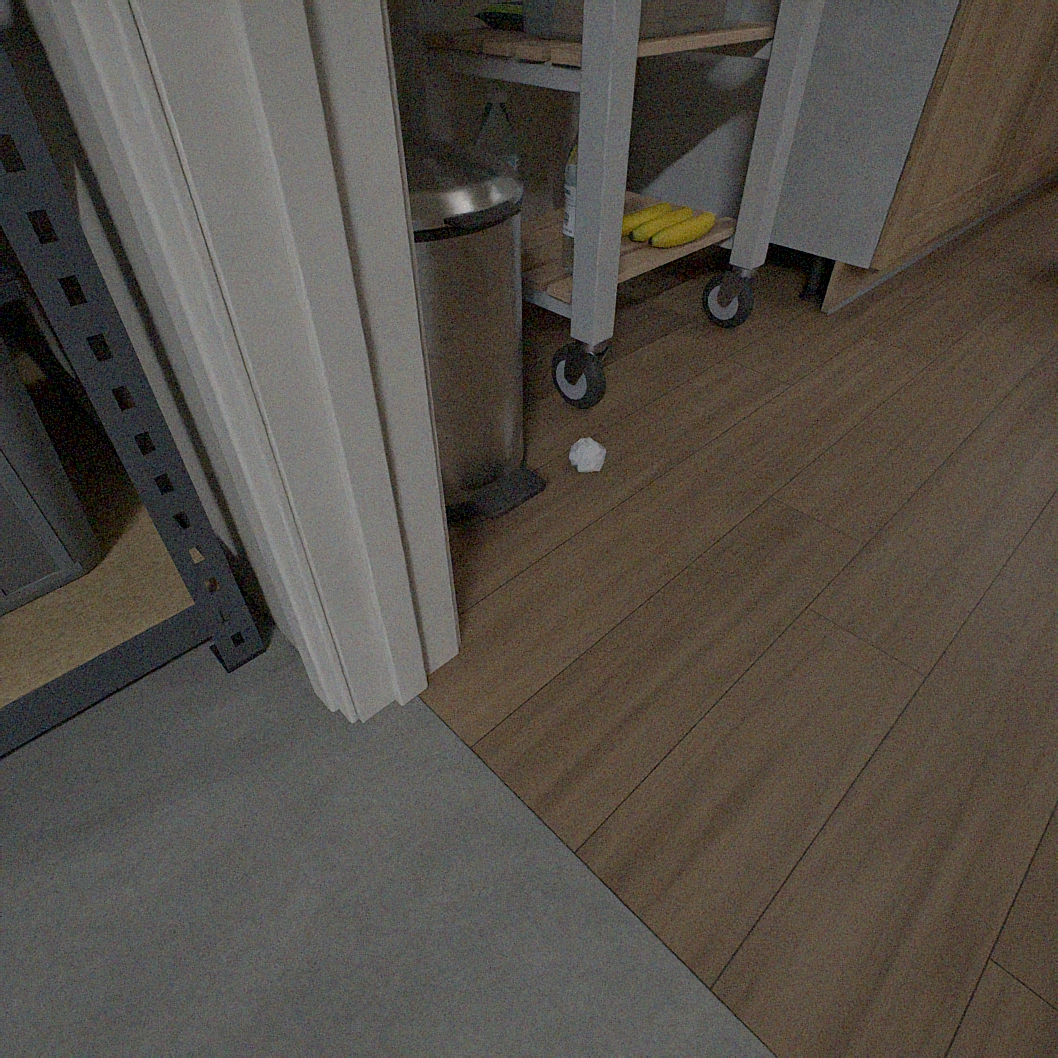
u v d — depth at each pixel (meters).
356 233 0.372
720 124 1.245
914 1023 0.440
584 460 0.871
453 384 0.698
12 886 0.503
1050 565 0.762
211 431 0.500
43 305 0.400
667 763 0.579
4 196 0.364
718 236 1.083
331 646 0.534
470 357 0.689
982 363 1.125
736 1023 0.440
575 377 0.968
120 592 0.596
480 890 0.502
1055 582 0.742
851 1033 0.436
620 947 0.473
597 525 0.814
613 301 0.893
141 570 0.616
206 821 0.541
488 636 0.684
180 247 0.333
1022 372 1.101
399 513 0.508
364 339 0.397
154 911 0.491
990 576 0.749
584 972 0.462
